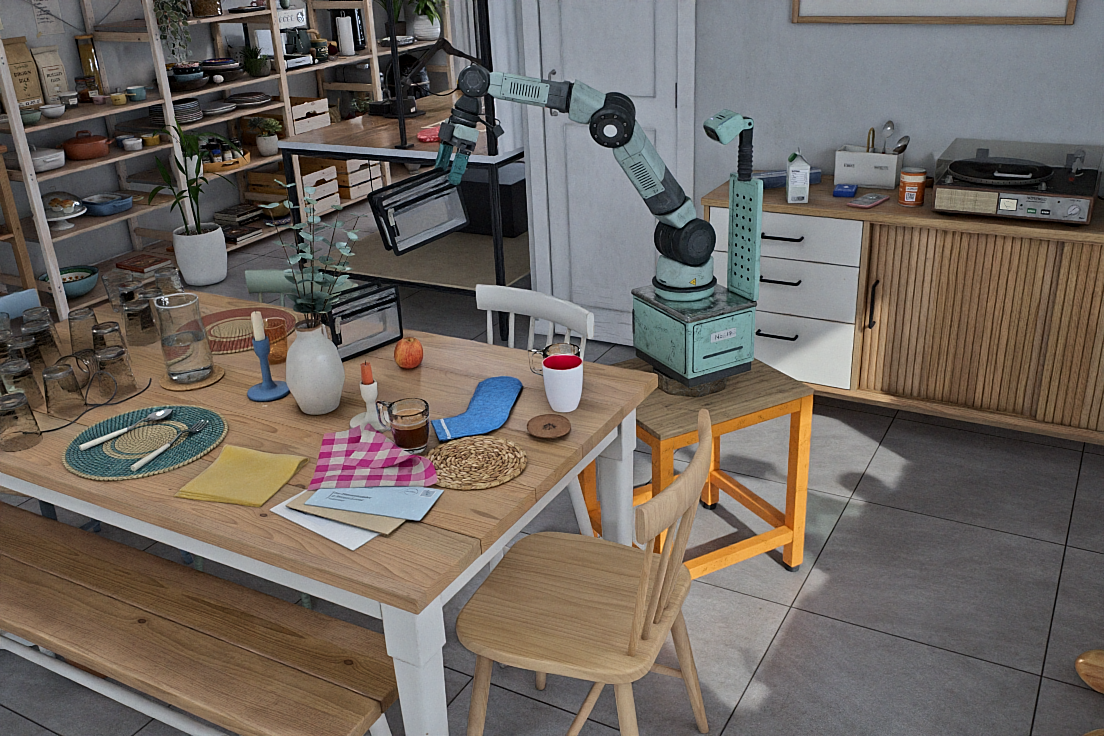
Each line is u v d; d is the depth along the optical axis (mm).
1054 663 2435
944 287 3155
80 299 5065
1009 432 3483
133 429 2115
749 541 2720
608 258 4199
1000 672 2416
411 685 1701
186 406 2204
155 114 5375
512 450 1952
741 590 2754
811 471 3309
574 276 4315
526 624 1955
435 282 4510
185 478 1926
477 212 5113
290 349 2107
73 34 5280
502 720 2351
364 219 6384
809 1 3420
